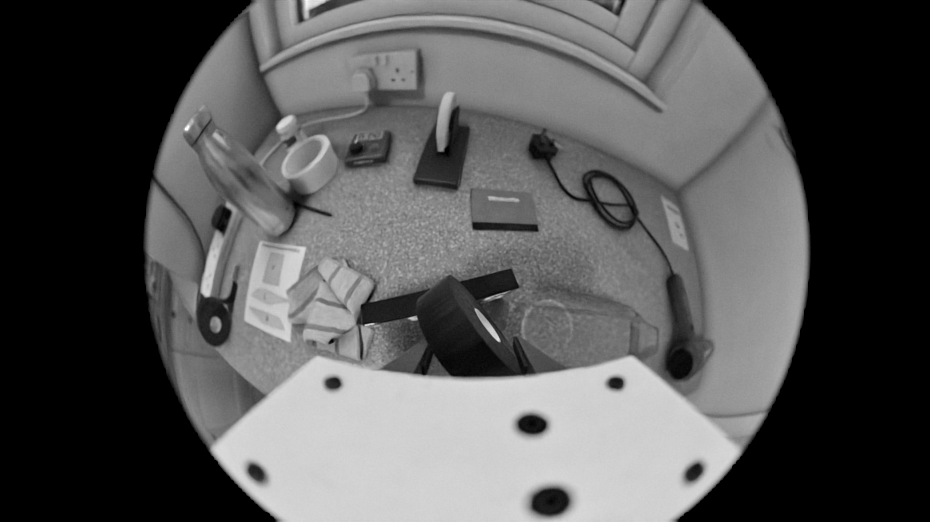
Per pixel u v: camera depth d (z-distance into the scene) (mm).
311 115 347
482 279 204
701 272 351
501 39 235
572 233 315
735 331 182
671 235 373
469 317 100
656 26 105
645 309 287
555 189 343
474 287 200
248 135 237
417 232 277
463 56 274
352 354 199
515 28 201
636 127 333
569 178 361
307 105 333
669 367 228
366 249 257
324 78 275
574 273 290
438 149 285
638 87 231
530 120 401
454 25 202
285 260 227
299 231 247
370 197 285
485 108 388
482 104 379
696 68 112
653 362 252
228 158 89
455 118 266
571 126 391
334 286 213
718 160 262
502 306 258
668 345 268
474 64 290
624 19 141
